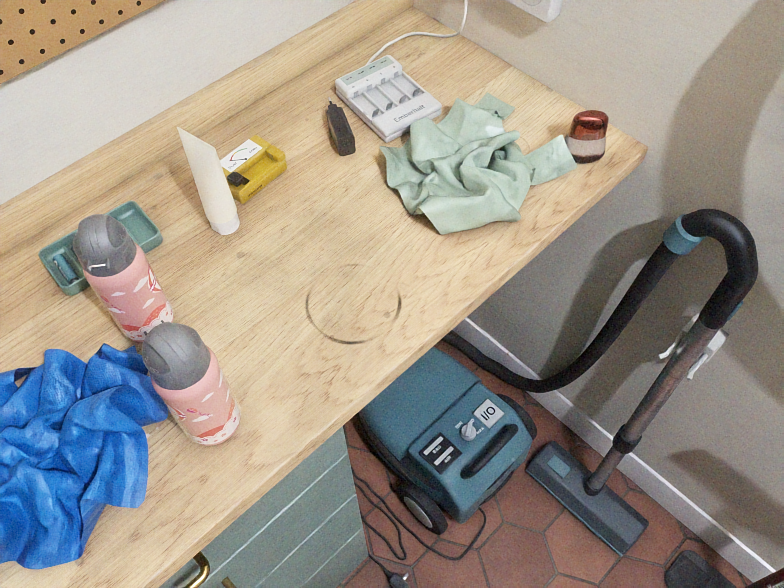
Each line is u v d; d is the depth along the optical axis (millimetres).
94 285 739
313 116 1056
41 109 852
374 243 918
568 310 1425
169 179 989
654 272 1059
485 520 1563
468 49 1138
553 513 1609
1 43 748
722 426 1278
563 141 970
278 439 769
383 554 1564
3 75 771
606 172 981
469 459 1466
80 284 872
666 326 1225
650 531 1582
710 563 1541
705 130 924
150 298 784
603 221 1182
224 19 964
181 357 626
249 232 933
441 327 846
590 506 1573
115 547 707
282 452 760
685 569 1523
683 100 921
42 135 874
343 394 798
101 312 866
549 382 1595
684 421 1358
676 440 1418
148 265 769
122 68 897
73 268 899
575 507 1588
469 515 1533
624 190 1101
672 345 1129
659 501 1609
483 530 1590
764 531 1381
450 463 1457
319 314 858
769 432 1192
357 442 1713
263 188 976
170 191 976
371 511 1620
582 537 1577
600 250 1234
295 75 1104
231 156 964
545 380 1625
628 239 1163
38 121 859
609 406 1533
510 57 1111
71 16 785
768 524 1357
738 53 826
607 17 931
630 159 995
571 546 1567
